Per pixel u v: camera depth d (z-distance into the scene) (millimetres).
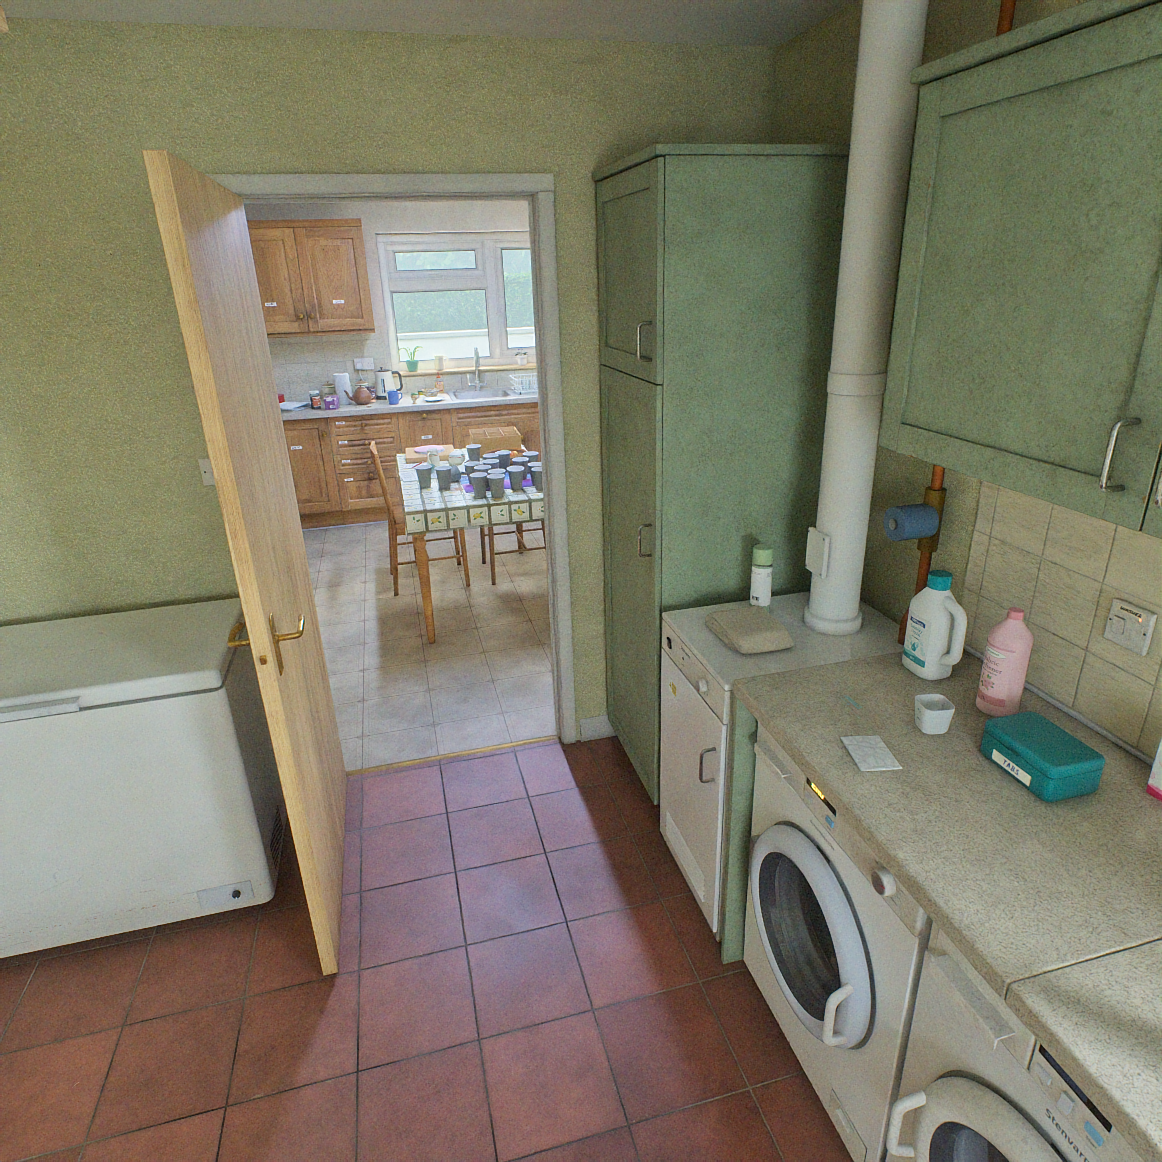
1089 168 1081
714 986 2033
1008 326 1254
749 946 2032
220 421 1527
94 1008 2029
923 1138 1265
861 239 1708
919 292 1446
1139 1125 840
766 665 1911
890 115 1606
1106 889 1153
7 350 2140
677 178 1869
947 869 1200
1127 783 1382
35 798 2001
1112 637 1467
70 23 1927
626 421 2369
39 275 2097
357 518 5919
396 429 5691
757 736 1803
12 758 1948
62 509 2321
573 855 2505
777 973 1761
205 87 2044
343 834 2593
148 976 2118
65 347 2173
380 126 2179
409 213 5733
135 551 2418
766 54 2375
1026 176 1184
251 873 2250
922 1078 1324
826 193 1977
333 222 5335
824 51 2144
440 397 5852
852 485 1909
